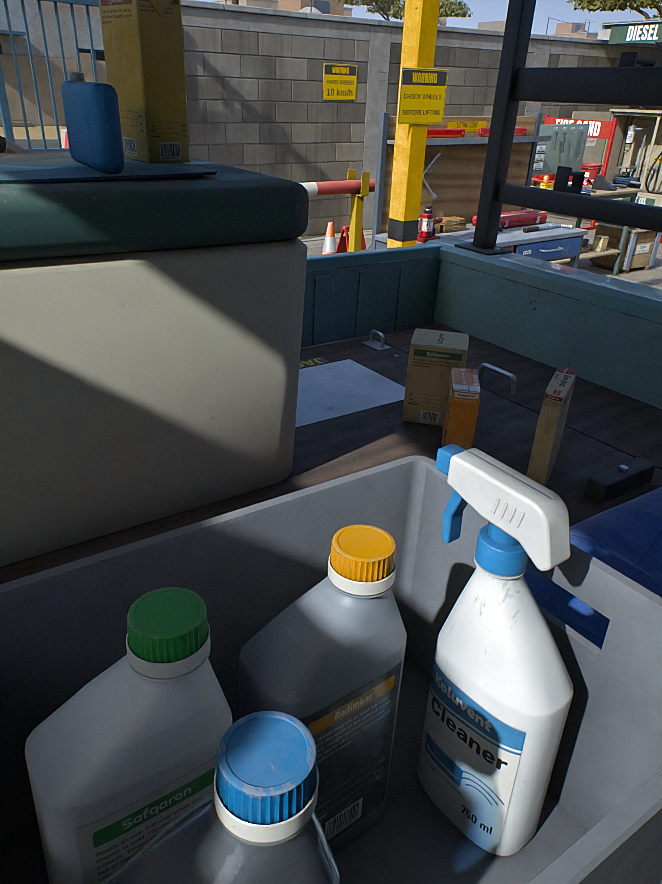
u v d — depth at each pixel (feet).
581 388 4.388
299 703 1.285
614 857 0.944
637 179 33.140
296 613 1.382
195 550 1.545
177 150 2.829
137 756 1.101
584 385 4.438
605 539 2.708
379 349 4.849
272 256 2.612
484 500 1.396
